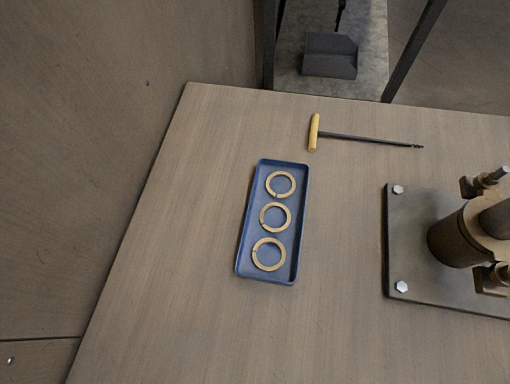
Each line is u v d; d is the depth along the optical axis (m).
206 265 0.423
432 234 0.397
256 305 0.395
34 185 0.289
